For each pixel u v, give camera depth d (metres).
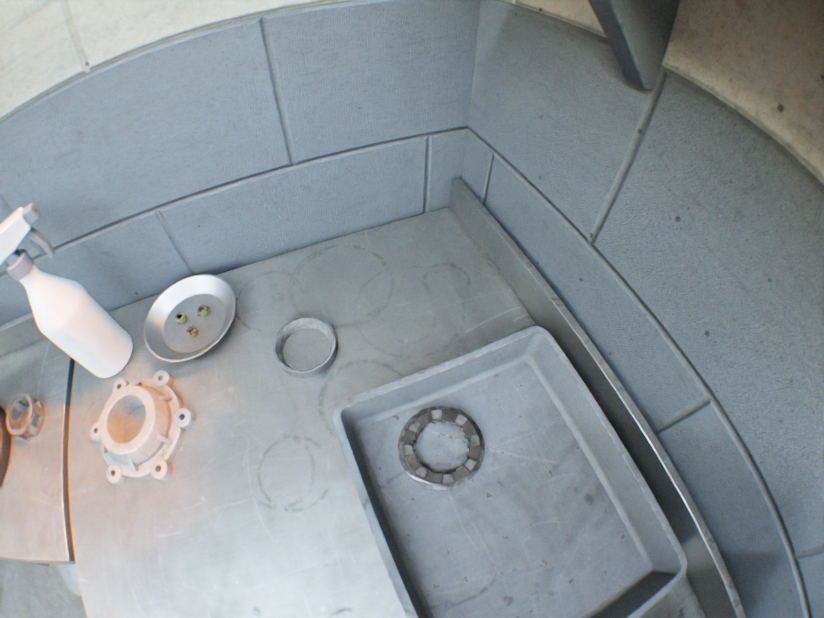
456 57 0.427
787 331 0.162
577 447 0.347
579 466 0.333
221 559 0.281
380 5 0.345
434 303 0.484
